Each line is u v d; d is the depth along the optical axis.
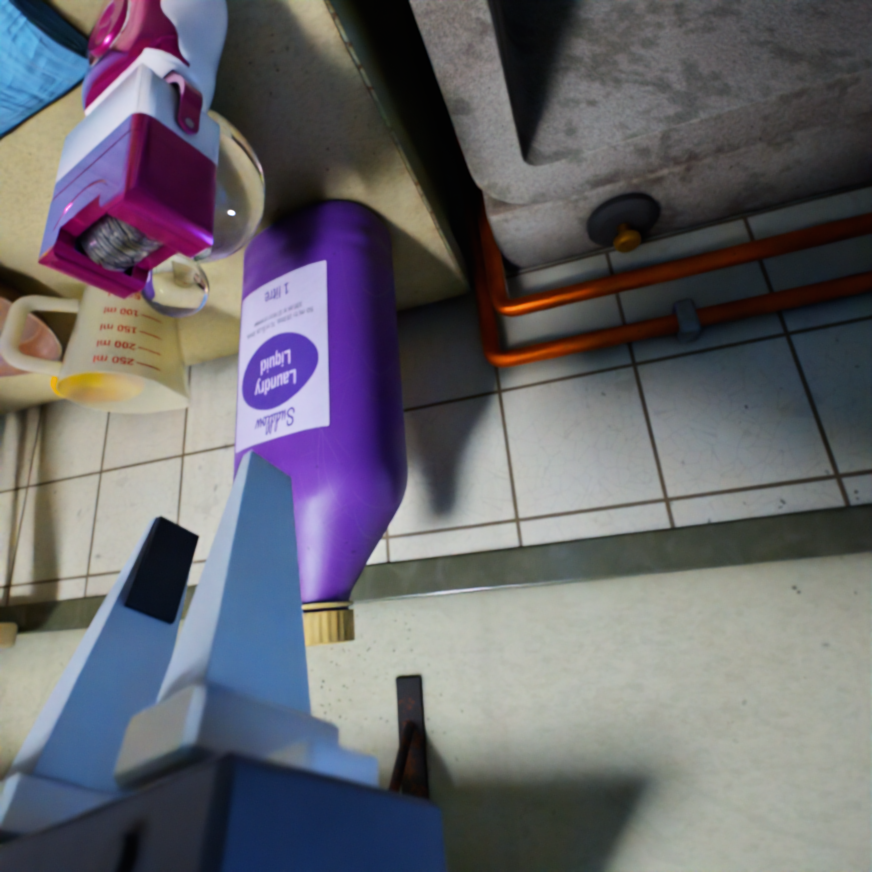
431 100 0.509
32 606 0.520
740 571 0.347
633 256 0.431
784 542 0.334
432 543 0.412
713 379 0.381
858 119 0.333
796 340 0.371
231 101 0.265
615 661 0.355
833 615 0.324
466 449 0.427
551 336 0.433
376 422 0.289
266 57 0.246
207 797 0.061
